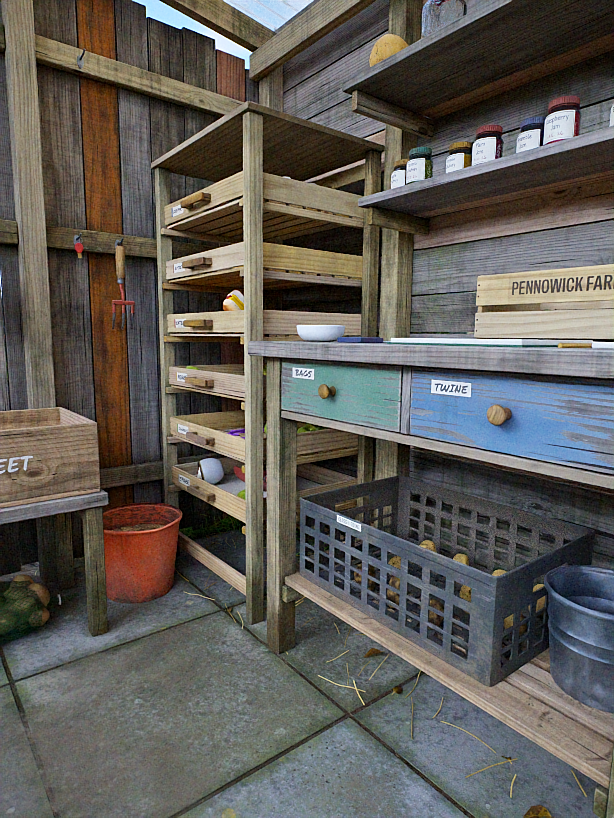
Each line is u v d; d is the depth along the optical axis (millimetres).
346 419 1160
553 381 788
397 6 1604
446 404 945
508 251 1466
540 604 1207
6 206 1705
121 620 1620
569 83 1303
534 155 1106
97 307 1916
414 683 1342
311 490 1733
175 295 2092
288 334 1606
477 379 891
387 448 1691
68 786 1024
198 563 2033
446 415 947
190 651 1465
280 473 1382
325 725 1192
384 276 1735
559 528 1258
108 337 1952
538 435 814
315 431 1715
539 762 1096
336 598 1319
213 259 1632
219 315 1631
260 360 1503
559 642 971
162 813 968
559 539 1261
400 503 1659
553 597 965
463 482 1647
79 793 1008
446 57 1259
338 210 1662
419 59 1269
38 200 1692
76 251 1850
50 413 1738
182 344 2136
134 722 1194
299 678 1354
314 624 1611
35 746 1126
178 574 1936
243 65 2153
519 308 1265
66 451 1426
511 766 1085
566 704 945
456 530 1497
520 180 1255
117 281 1899
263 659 1432
